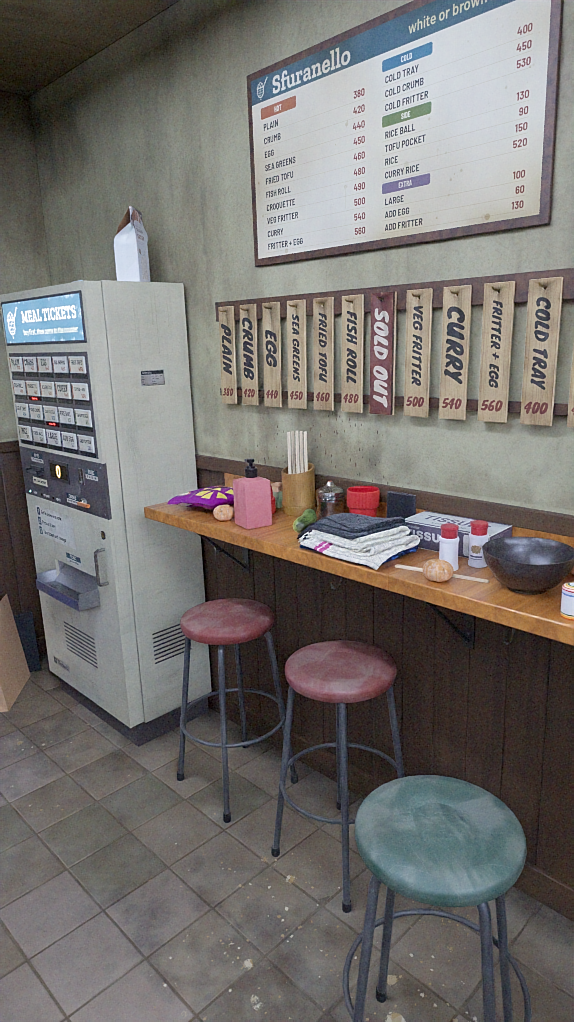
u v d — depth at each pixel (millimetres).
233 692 2539
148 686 2391
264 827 2004
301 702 2258
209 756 2354
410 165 1553
